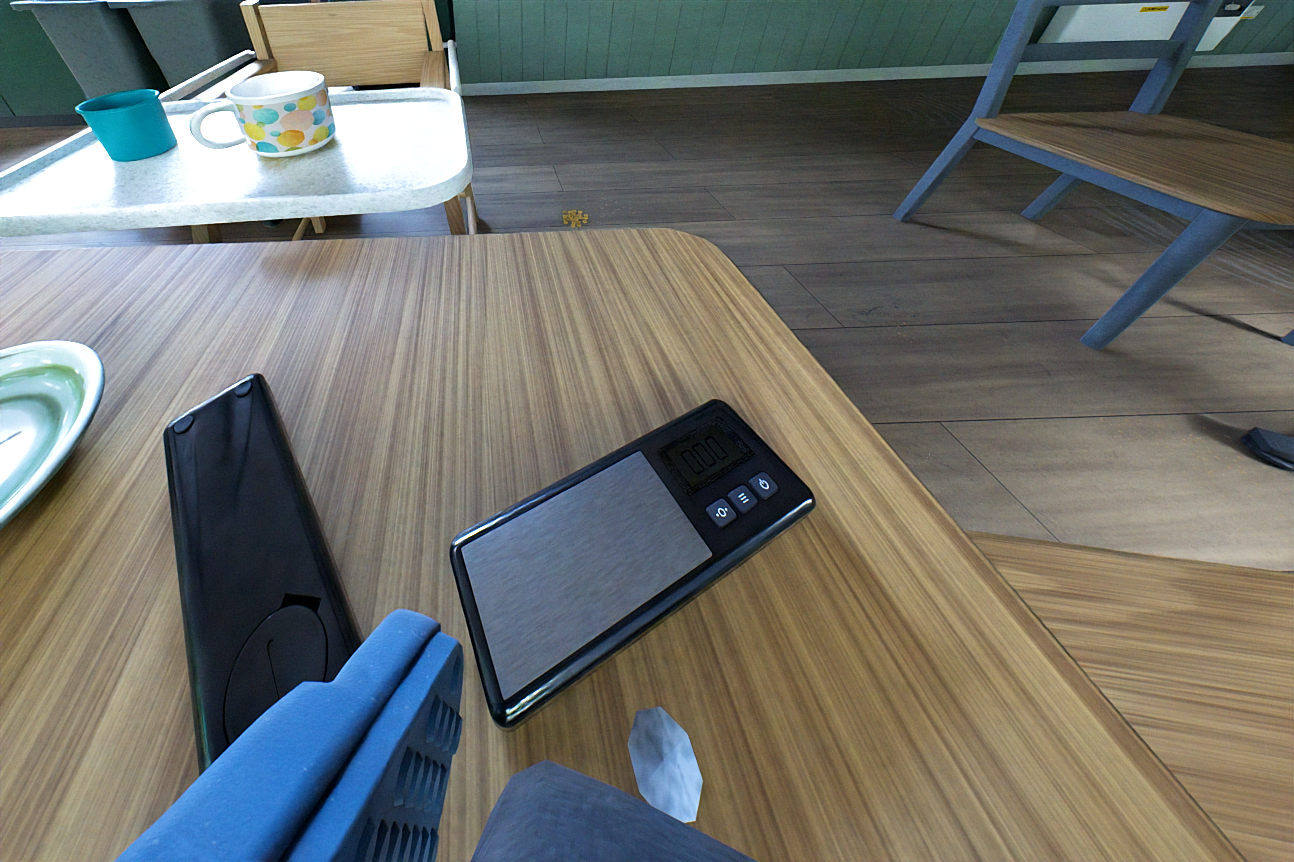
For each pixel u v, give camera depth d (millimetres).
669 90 2213
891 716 99
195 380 186
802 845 86
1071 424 662
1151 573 272
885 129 1676
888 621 113
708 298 217
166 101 569
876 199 1240
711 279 229
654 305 214
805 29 2097
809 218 1169
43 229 303
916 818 88
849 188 1298
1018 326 828
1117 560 278
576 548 119
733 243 1085
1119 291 897
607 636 104
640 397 171
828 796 91
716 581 116
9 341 209
